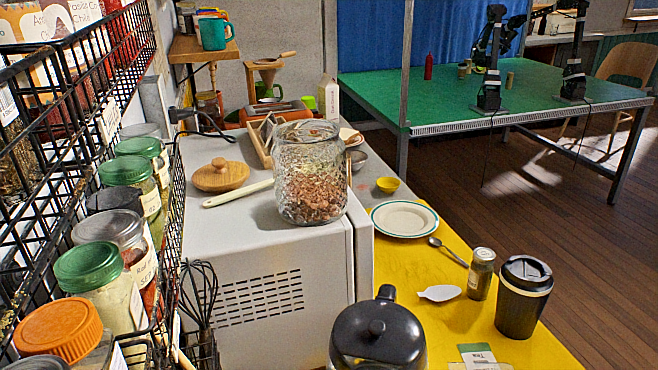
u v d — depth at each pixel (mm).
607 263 2410
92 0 348
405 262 1017
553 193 3139
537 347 785
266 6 1976
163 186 496
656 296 2168
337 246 626
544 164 3582
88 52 318
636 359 1834
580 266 2393
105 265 278
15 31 212
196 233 621
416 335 536
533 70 3226
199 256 573
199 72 2033
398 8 3212
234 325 644
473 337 810
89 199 369
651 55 3673
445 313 867
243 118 1489
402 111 2151
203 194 726
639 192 3119
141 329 314
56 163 174
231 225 635
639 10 4704
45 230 158
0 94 171
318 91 1873
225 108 2147
